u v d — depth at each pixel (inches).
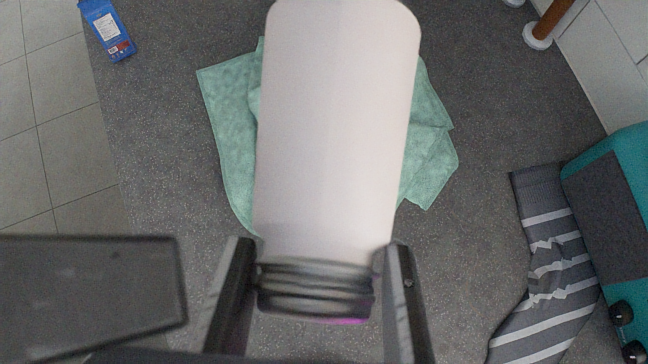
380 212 5.86
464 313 21.05
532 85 24.42
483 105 23.90
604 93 23.17
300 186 5.63
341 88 5.77
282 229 5.71
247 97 22.37
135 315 3.84
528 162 23.21
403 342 4.86
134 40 23.85
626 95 21.69
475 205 22.44
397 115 6.12
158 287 3.96
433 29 24.97
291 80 5.93
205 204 21.74
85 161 58.78
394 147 6.08
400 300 5.44
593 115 24.20
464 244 21.91
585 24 22.61
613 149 17.76
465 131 23.45
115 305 3.80
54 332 3.58
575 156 23.47
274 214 5.72
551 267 21.19
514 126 23.69
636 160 17.04
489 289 21.40
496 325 20.97
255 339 20.27
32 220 56.30
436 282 21.37
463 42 24.86
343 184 5.62
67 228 56.34
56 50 62.90
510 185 22.82
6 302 3.49
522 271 21.71
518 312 20.95
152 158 22.18
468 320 20.98
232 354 5.03
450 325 20.88
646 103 20.59
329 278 5.60
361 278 5.81
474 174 22.86
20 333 3.48
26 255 3.63
